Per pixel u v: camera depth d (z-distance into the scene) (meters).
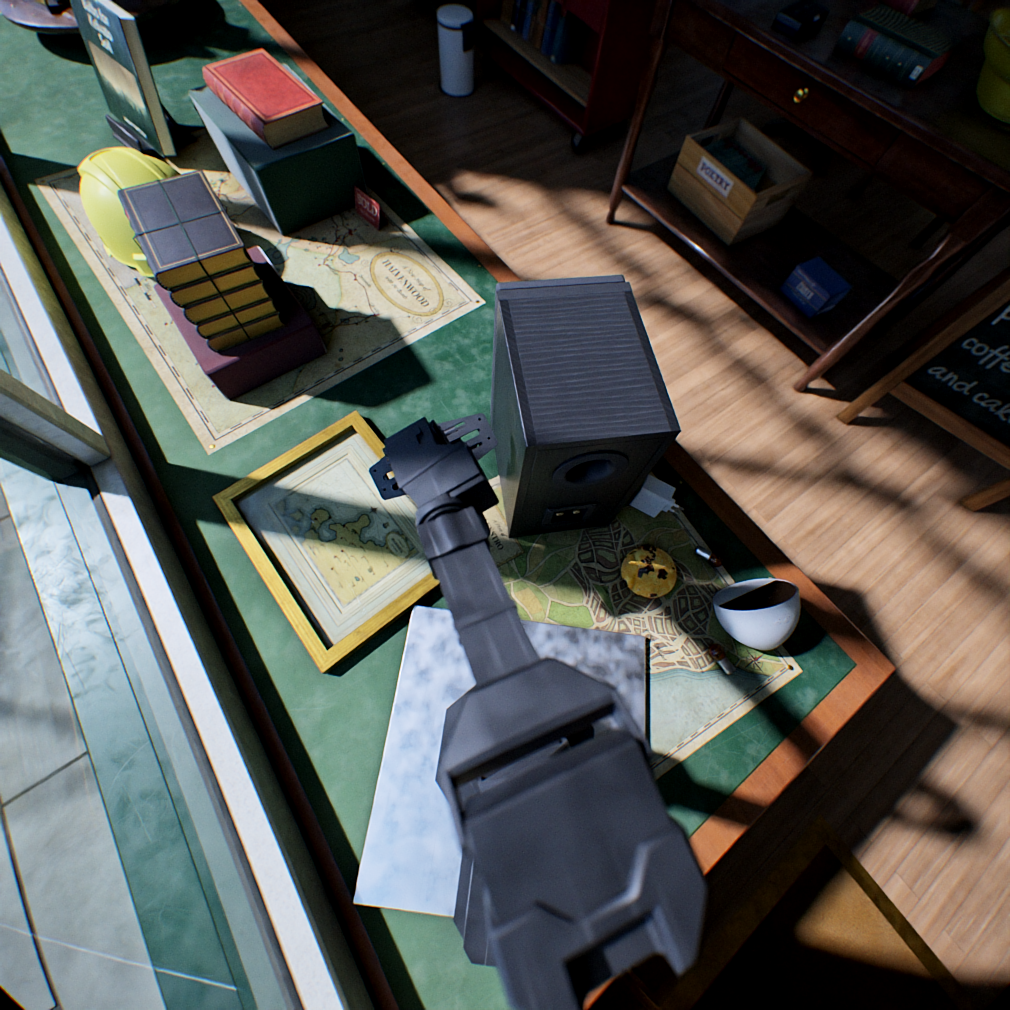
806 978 1.007
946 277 1.557
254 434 0.795
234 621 0.666
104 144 1.088
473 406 0.841
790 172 1.665
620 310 0.550
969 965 1.031
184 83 1.205
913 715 1.240
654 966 1.003
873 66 1.127
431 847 0.559
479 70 2.462
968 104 1.081
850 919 1.052
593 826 0.205
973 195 1.068
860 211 2.124
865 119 1.150
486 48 2.304
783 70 1.233
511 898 0.194
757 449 1.565
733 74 1.329
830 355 1.498
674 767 0.617
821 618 0.713
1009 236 2.089
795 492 1.503
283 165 0.895
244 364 0.777
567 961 0.188
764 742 0.635
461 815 0.215
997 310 1.242
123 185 0.798
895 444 1.601
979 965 1.032
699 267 1.923
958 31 1.229
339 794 0.586
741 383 1.680
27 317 0.798
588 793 0.209
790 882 1.073
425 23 2.626
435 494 0.350
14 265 0.844
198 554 0.704
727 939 1.027
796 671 0.676
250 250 0.866
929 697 1.261
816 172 2.212
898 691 1.263
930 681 1.278
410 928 0.537
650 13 1.821
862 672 0.683
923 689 1.269
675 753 0.624
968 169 1.024
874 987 1.007
